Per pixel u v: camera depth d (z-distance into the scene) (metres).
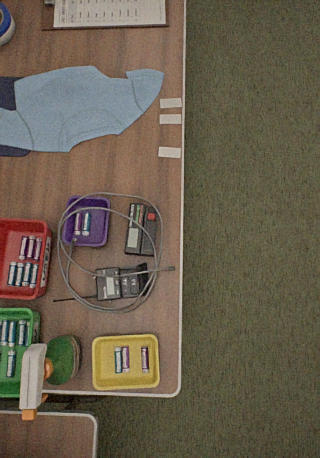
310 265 1.490
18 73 0.872
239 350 1.418
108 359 0.715
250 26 1.761
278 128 1.634
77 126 0.823
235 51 1.730
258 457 1.331
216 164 1.599
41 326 0.735
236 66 1.711
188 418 1.365
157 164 0.812
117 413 1.373
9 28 0.874
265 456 1.331
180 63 0.871
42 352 0.529
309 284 1.472
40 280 0.702
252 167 1.593
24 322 0.722
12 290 0.750
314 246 1.508
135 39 0.889
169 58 0.875
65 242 0.734
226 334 1.433
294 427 1.352
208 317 1.449
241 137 1.627
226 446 1.341
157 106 0.845
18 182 0.808
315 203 1.550
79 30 0.898
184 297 1.468
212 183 1.579
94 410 1.377
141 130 0.832
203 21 1.773
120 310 0.740
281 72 1.700
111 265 0.761
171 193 0.796
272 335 1.429
